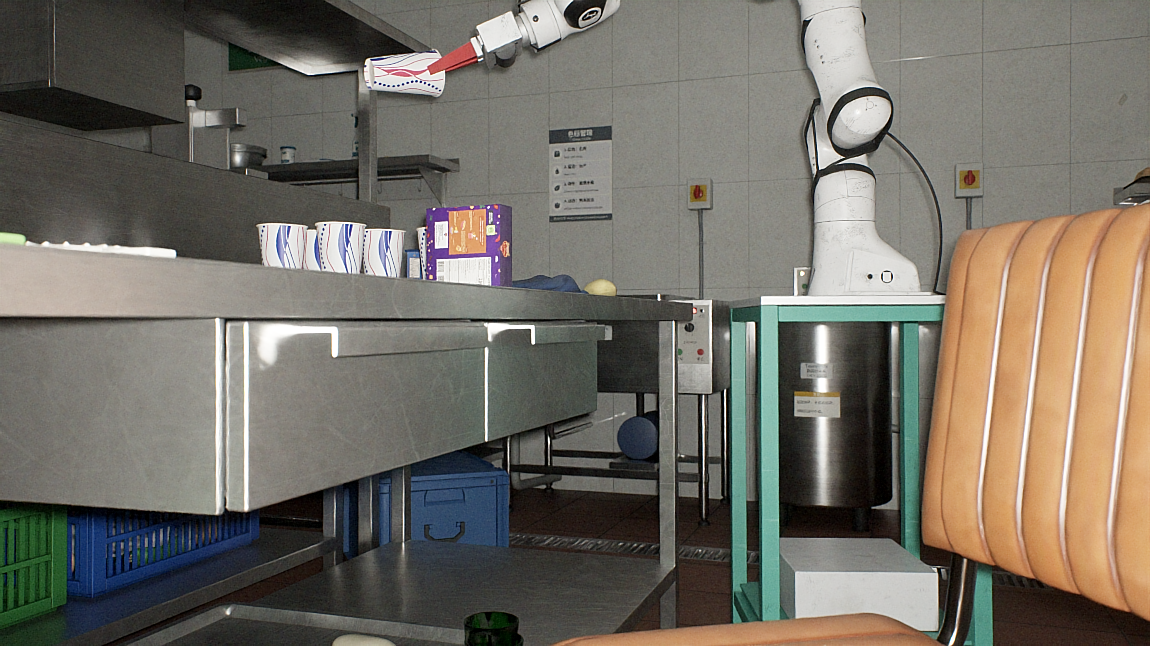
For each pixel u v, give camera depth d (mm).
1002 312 876
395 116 4576
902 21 3809
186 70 4988
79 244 1549
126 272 599
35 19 1605
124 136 4951
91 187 1572
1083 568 757
